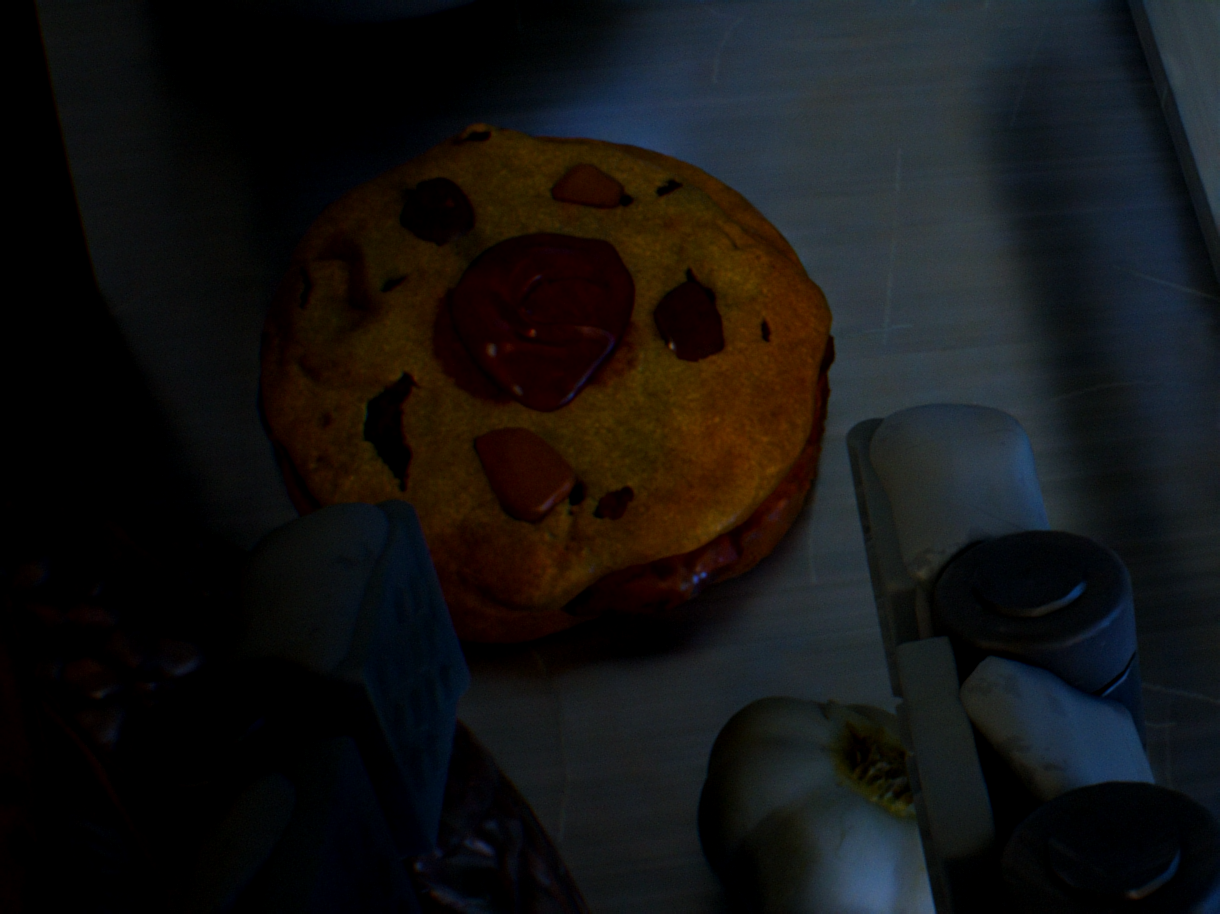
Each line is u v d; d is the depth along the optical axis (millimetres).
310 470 329
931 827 111
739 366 352
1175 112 412
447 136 394
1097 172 420
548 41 412
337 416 332
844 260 396
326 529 138
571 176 364
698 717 340
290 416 333
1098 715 123
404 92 398
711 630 349
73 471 339
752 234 373
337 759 118
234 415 352
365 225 353
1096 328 399
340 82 396
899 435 144
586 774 330
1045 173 418
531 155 369
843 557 362
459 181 361
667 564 336
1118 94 433
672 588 336
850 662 351
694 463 341
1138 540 375
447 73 402
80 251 327
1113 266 408
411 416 333
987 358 391
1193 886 103
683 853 326
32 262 301
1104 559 129
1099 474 381
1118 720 125
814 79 420
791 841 291
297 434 332
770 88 416
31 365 315
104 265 362
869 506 139
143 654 192
